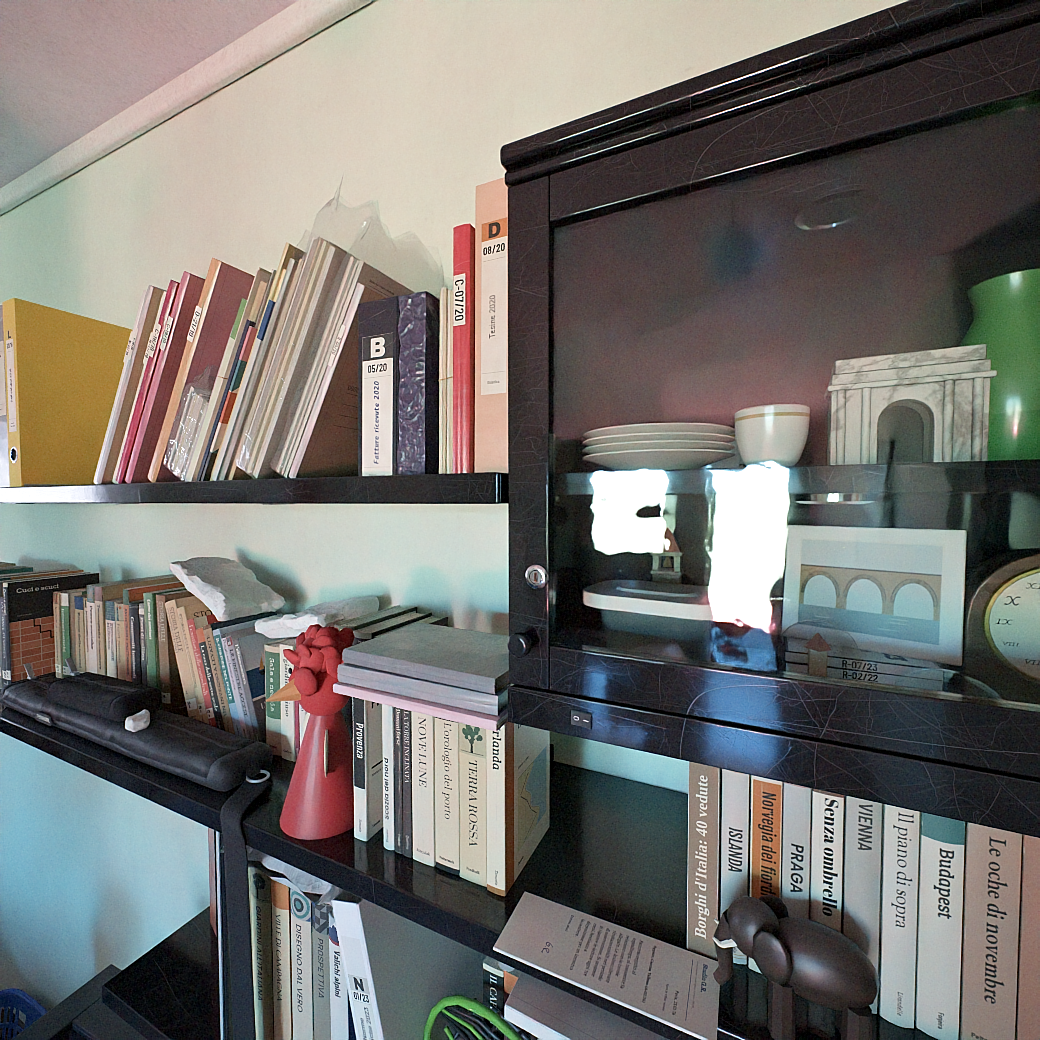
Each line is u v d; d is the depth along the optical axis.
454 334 0.508
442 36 0.842
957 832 0.374
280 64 1.012
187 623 0.912
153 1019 0.764
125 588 1.068
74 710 0.890
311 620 0.791
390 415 0.560
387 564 0.932
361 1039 0.593
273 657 0.806
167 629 0.943
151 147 1.215
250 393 0.643
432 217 0.863
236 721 0.853
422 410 0.539
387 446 0.563
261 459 0.645
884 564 0.501
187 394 0.739
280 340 0.619
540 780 0.603
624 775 0.745
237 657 0.846
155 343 0.741
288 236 1.018
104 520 1.366
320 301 0.596
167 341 0.735
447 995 0.679
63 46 1.050
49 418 0.969
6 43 1.043
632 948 0.457
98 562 1.387
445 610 0.878
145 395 0.764
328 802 0.622
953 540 0.468
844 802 0.413
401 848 0.584
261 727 0.834
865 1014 0.357
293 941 0.668
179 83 1.114
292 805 0.626
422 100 0.864
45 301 1.470
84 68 1.104
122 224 1.281
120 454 0.806
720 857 0.473
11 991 1.626
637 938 0.467
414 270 0.883
